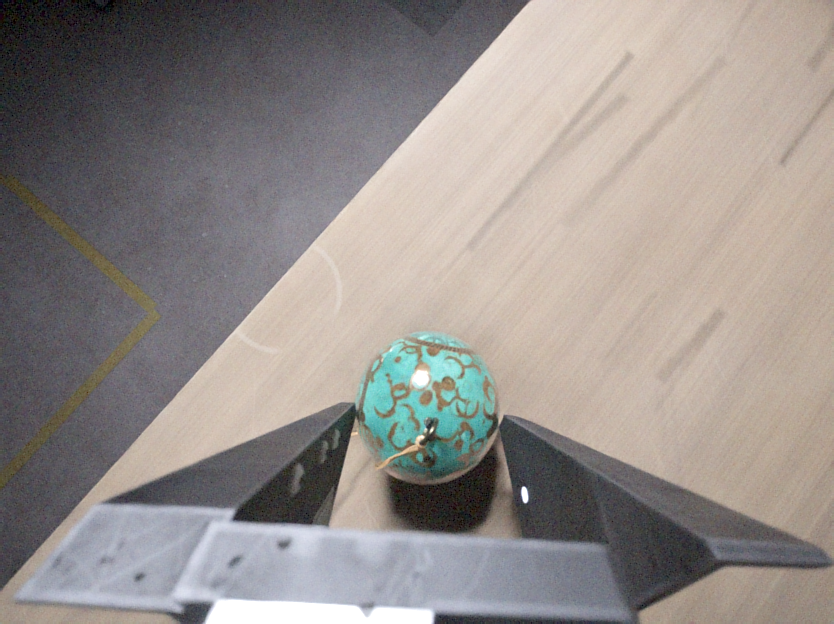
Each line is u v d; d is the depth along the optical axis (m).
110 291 1.100
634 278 0.202
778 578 0.184
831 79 0.218
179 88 1.182
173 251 1.117
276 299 0.199
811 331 0.200
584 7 0.222
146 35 1.204
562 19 0.221
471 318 0.199
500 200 0.207
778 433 0.193
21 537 1.014
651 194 0.208
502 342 0.197
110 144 1.157
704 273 0.203
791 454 0.192
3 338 1.080
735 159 0.211
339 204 1.141
